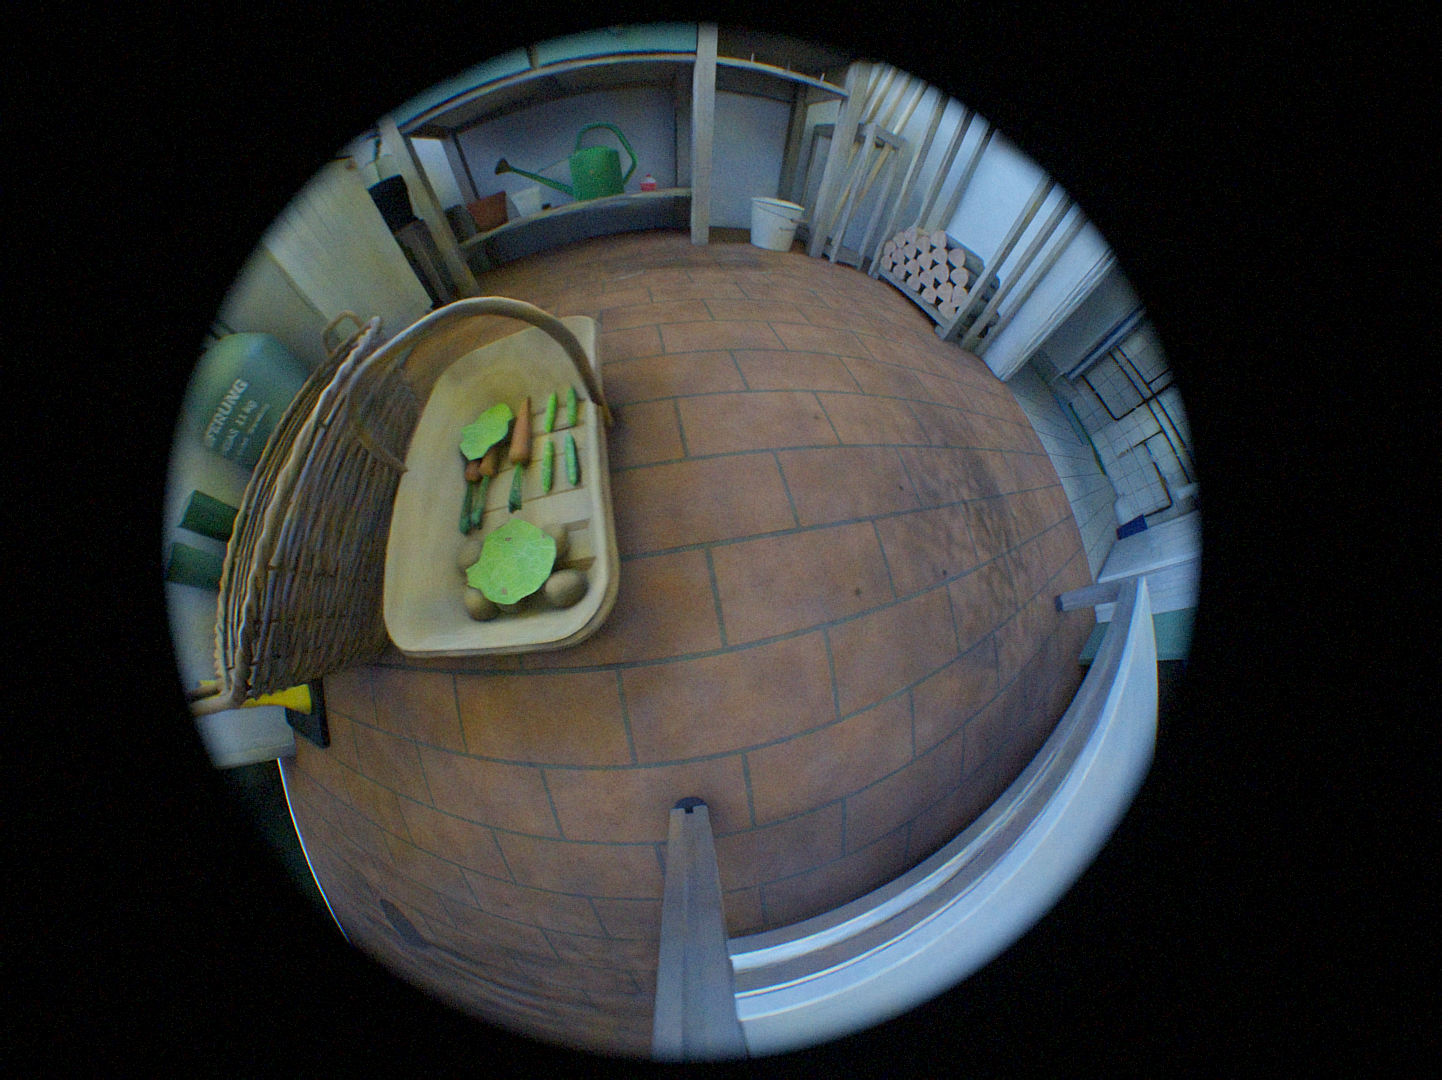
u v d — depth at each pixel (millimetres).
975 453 365
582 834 199
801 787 219
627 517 317
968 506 325
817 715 246
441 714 236
